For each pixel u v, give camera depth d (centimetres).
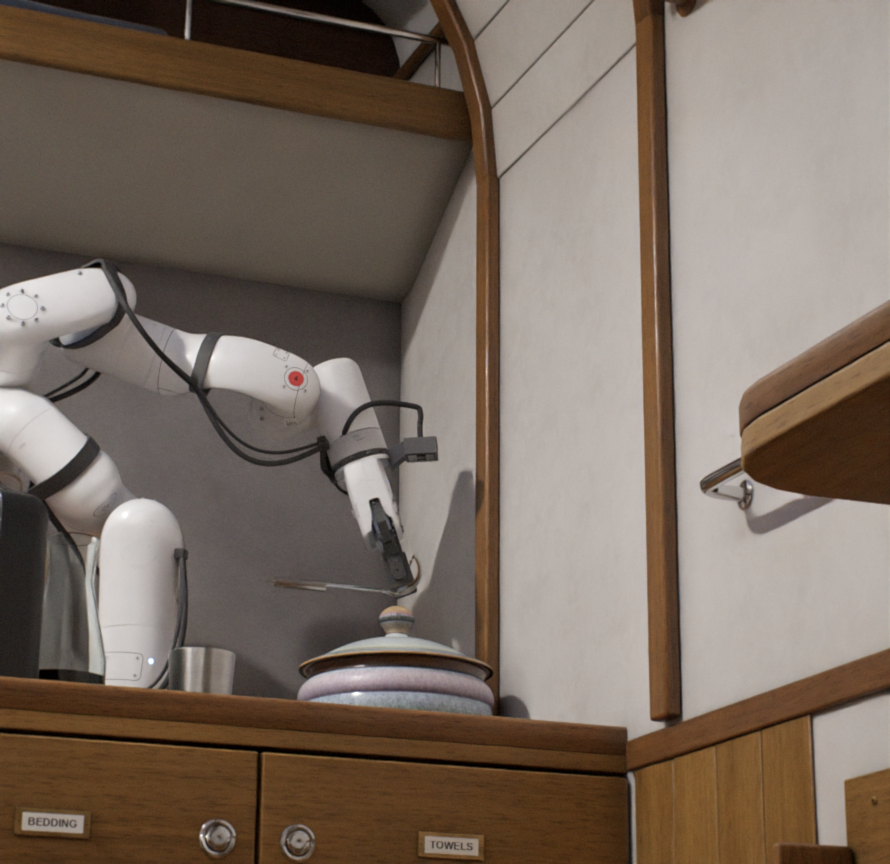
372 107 297.6
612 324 256.9
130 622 256.1
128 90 291.6
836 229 211.2
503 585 278.4
